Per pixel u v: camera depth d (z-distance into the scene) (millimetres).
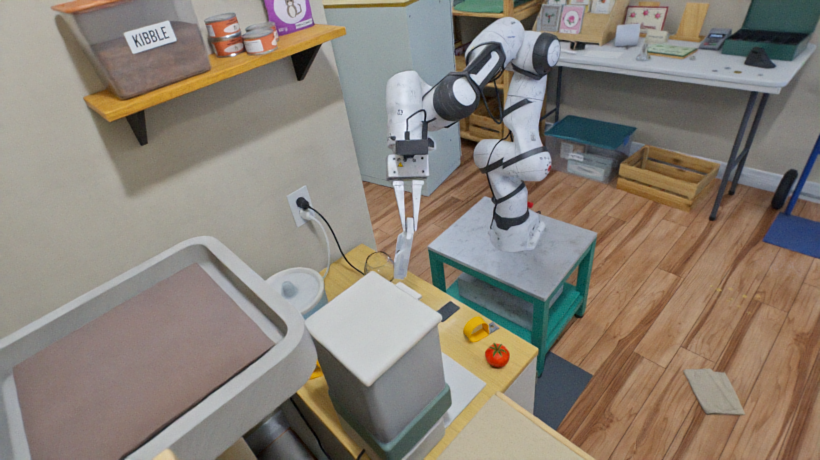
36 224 900
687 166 2405
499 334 1148
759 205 2218
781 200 2080
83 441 482
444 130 2687
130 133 958
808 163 1956
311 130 1270
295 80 1181
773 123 2152
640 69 1975
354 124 2738
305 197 1332
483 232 1685
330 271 1446
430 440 909
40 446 490
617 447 1412
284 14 1034
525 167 1353
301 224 1357
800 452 1325
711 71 1814
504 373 1056
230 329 585
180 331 578
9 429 549
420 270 2207
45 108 845
